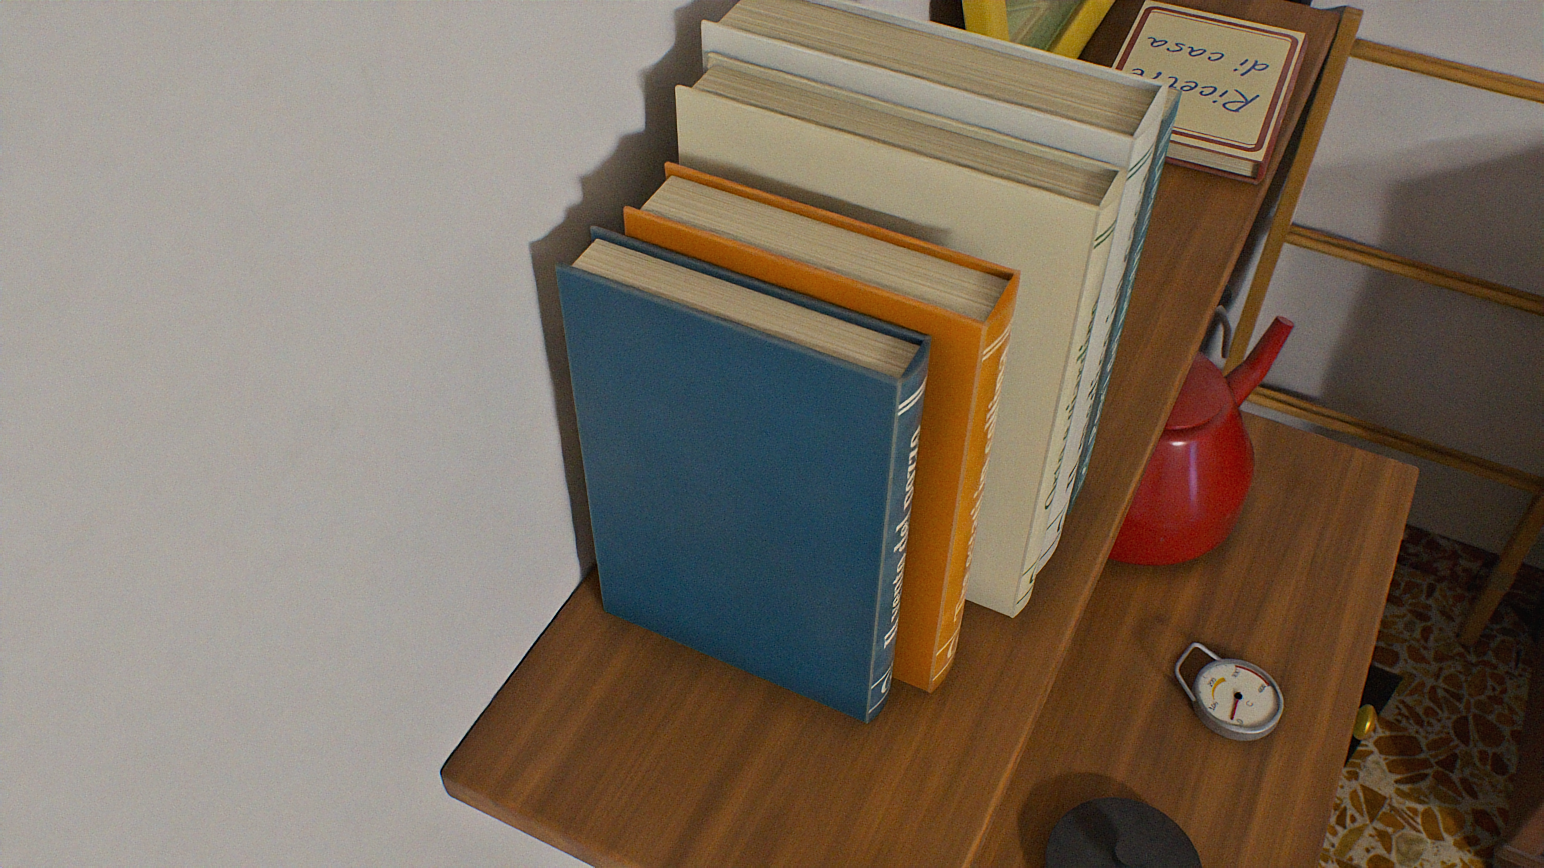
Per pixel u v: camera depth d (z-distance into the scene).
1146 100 0.471
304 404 0.395
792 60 0.490
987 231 0.466
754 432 0.471
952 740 0.557
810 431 0.457
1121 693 1.044
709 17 0.543
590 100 0.482
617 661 0.582
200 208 0.334
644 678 0.576
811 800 0.539
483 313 0.465
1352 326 1.943
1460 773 1.926
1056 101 0.470
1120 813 0.960
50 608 0.333
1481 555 2.089
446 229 0.429
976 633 0.593
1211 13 0.906
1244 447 1.101
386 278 0.410
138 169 0.313
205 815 0.418
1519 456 1.959
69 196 0.298
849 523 0.480
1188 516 1.079
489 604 0.541
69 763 0.357
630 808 0.536
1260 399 1.983
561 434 0.548
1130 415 0.681
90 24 0.289
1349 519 1.161
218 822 0.425
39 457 0.315
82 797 0.366
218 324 0.353
